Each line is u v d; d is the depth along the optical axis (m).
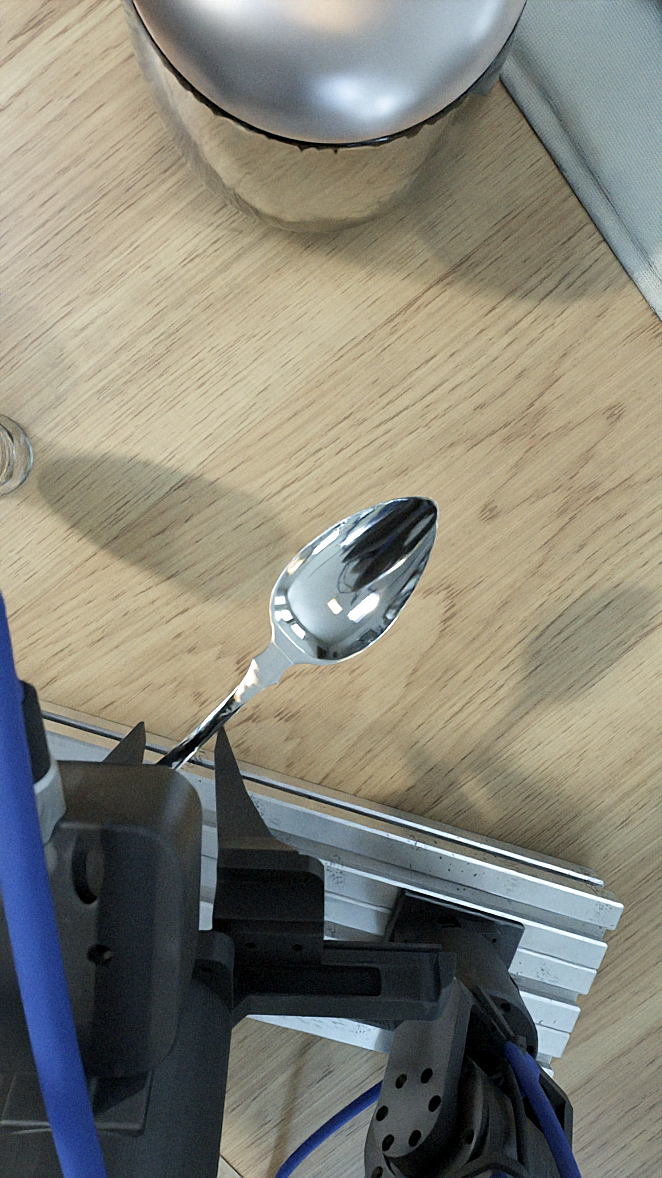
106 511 0.405
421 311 0.404
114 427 0.399
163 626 0.416
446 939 0.385
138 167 0.381
